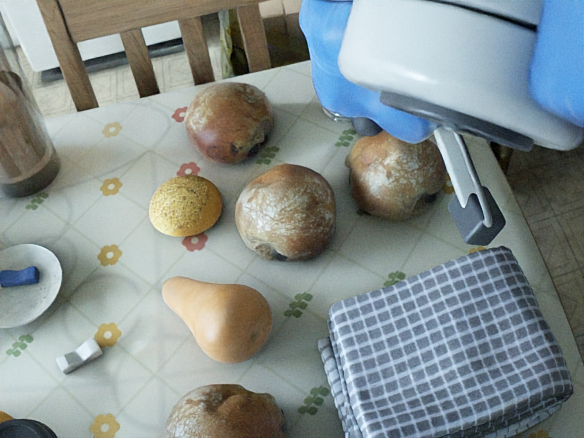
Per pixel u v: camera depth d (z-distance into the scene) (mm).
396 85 123
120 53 2075
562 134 106
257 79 765
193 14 856
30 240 692
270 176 580
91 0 865
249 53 882
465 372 359
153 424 486
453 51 111
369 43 129
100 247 653
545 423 348
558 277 1017
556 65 89
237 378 493
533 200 1173
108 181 722
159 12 861
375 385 391
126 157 741
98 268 633
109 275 622
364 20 133
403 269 508
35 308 611
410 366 387
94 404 518
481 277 406
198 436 409
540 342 347
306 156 649
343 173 614
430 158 527
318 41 264
